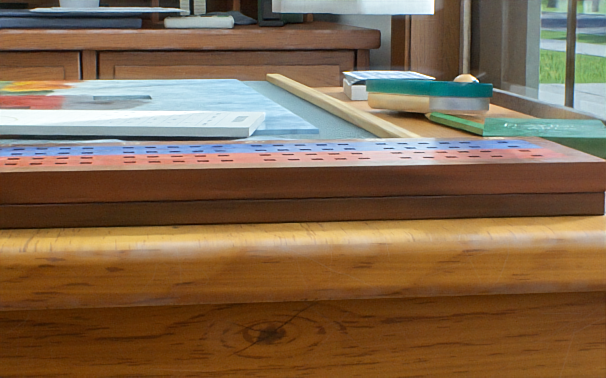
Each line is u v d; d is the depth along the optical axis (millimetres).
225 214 496
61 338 489
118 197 489
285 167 497
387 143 574
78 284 456
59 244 459
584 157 528
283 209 499
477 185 510
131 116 754
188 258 461
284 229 487
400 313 508
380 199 505
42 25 1816
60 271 454
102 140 679
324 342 505
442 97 891
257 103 902
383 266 472
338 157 526
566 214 517
